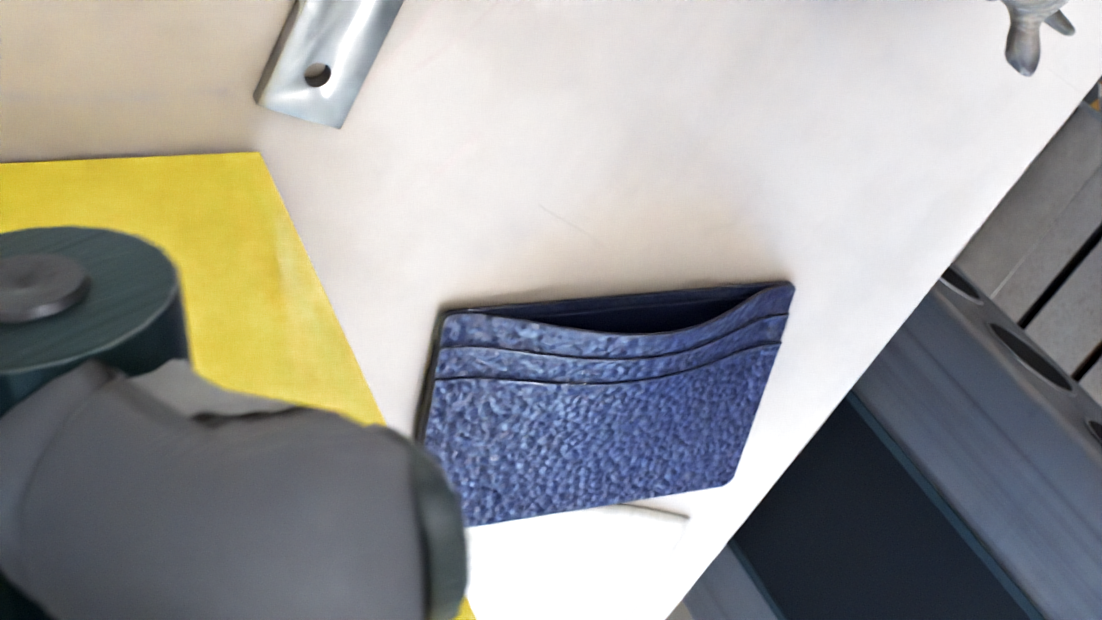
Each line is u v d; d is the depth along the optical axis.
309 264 0.254
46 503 0.058
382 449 0.058
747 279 0.366
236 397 0.062
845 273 0.381
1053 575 0.726
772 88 0.328
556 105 0.306
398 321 0.328
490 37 0.288
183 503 0.054
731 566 0.890
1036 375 0.799
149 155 0.274
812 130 0.341
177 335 0.066
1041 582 0.730
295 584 0.053
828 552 0.836
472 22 0.284
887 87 0.342
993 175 0.379
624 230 0.338
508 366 0.338
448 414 0.343
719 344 0.361
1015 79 0.358
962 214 0.384
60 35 0.252
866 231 0.373
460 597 0.060
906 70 0.341
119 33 0.256
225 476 0.054
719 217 0.348
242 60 0.269
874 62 0.335
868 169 0.358
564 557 0.409
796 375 0.401
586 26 0.296
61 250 0.070
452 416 0.344
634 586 0.433
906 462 0.809
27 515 0.059
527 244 0.328
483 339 0.333
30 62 0.253
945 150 0.365
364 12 0.268
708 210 0.345
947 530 0.779
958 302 0.838
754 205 0.350
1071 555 0.722
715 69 0.317
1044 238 1.671
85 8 0.251
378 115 0.289
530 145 0.310
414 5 0.277
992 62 0.351
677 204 0.339
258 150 0.283
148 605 0.054
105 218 0.253
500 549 0.395
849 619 0.813
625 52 0.304
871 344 0.405
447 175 0.306
